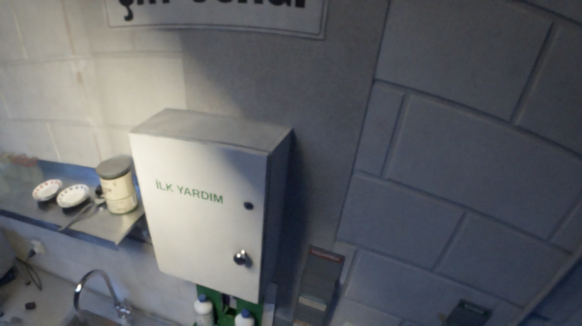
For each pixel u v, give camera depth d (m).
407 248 0.776
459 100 0.478
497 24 0.354
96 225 0.862
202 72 0.626
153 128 0.653
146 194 0.775
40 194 0.939
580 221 0.512
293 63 0.549
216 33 0.547
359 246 0.838
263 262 0.833
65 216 0.889
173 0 0.510
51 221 0.878
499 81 0.420
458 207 0.639
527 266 0.650
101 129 0.845
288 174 0.756
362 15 0.435
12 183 1.017
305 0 0.446
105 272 1.313
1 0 0.576
